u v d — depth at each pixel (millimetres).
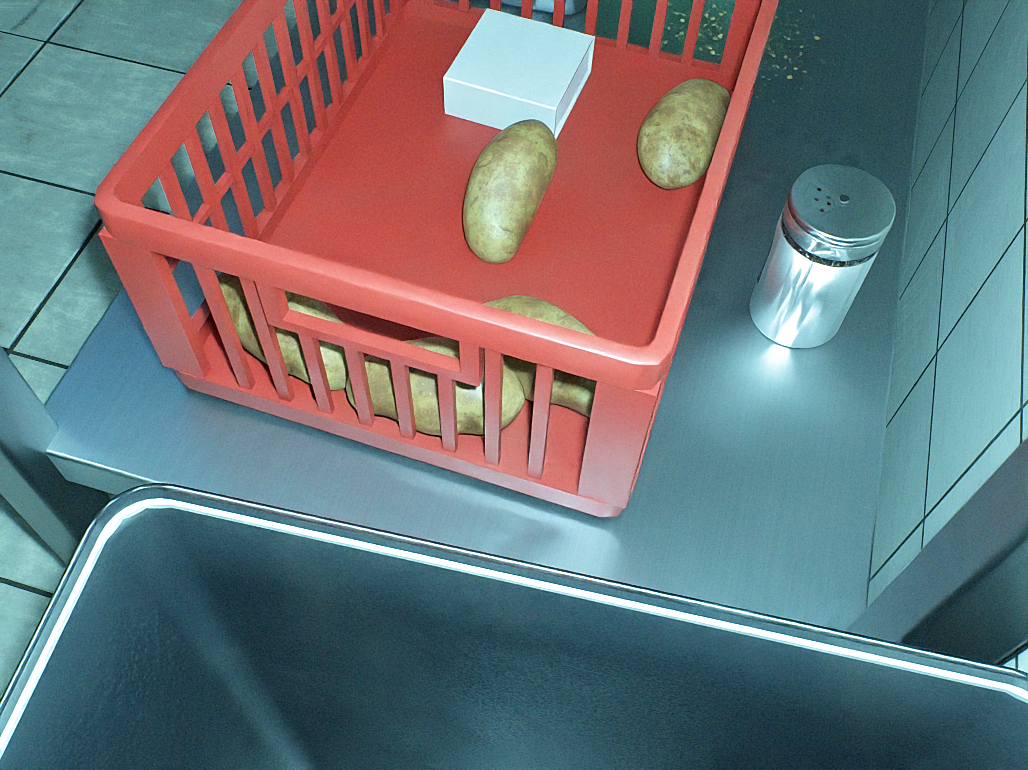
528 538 583
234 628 433
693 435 624
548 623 355
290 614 404
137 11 1210
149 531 359
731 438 623
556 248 689
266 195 669
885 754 383
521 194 655
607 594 336
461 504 594
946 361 742
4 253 999
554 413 616
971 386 668
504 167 651
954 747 360
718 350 660
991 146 773
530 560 576
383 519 588
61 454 607
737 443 621
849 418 633
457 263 680
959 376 700
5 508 847
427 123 754
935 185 926
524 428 610
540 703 425
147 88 1136
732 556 580
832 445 622
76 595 332
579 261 683
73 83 1138
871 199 587
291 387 593
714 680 362
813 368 654
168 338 580
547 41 755
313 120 770
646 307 663
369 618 388
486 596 349
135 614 369
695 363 654
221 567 380
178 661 411
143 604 374
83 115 1109
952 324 751
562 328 456
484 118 748
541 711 433
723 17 850
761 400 639
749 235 716
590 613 341
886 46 834
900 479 782
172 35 1187
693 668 358
